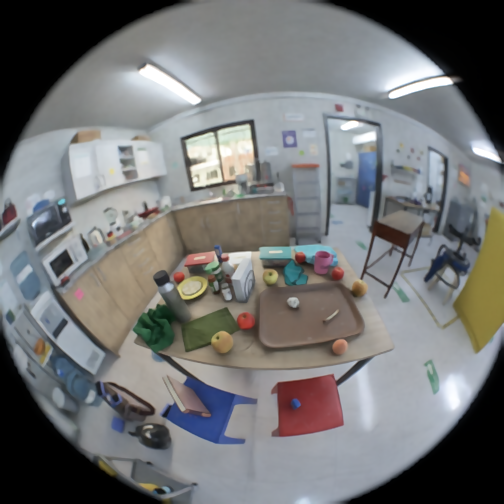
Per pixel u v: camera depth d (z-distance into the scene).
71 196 0.785
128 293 1.307
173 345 0.466
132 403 0.511
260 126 1.856
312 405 0.420
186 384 0.545
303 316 0.528
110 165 1.145
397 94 0.639
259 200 1.989
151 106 1.155
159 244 1.902
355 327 0.438
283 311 0.563
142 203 2.101
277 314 0.555
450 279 1.064
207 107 1.671
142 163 1.681
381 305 1.219
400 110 1.051
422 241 2.046
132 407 0.479
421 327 0.826
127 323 1.263
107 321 0.967
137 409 0.499
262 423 0.605
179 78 0.801
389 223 1.122
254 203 2.017
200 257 0.879
